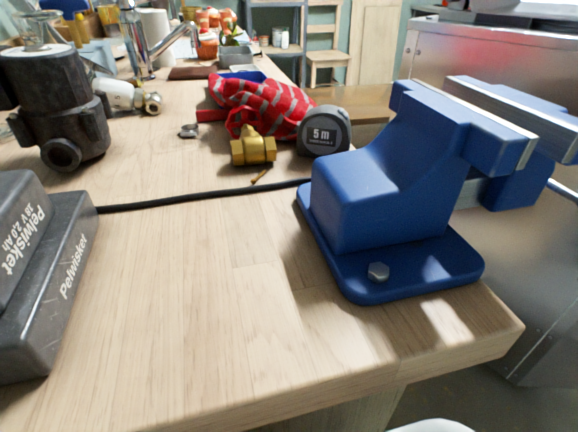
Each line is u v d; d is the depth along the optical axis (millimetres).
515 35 639
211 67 799
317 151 434
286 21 3032
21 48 374
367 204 246
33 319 196
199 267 285
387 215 259
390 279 256
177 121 553
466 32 699
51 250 241
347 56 2969
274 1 2608
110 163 434
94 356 219
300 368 213
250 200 367
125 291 263
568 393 1045
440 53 759
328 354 221
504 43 660
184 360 217
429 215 272
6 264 200
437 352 225
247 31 2709
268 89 496
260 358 219
